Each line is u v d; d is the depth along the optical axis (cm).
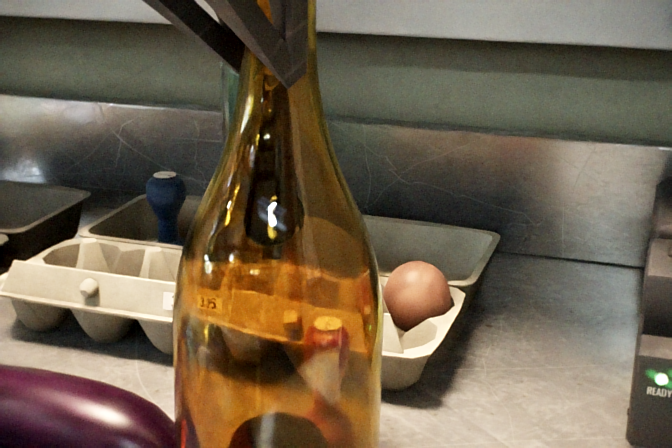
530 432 54.7
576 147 75.2
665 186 61.8
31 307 64.4
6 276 66.4
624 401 57.8
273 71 36.1
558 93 76.2
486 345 64.6
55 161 90.7
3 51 90.9
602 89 75.1
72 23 87.6
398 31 70.9
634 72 73.9
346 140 80.9
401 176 80.5
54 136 89.8
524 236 78.9
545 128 77.5
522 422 55.6
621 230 76.2
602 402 57.7
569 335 65.9
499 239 72.8
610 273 75.9
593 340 65.2
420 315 60.8
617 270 76.5
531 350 63.9
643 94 74.3
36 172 91.8
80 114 88.2
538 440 53.9
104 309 61.5
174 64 85.8
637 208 75.3
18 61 90.7
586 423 55.5
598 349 64.0
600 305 70.4
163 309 60.4
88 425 47.8
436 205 80.4
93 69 88.5
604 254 77.3
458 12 69.1
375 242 77.0
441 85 78.9
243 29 33.8
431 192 80.1
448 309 61.9
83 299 62.1
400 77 79.8
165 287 60.2
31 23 88.9
